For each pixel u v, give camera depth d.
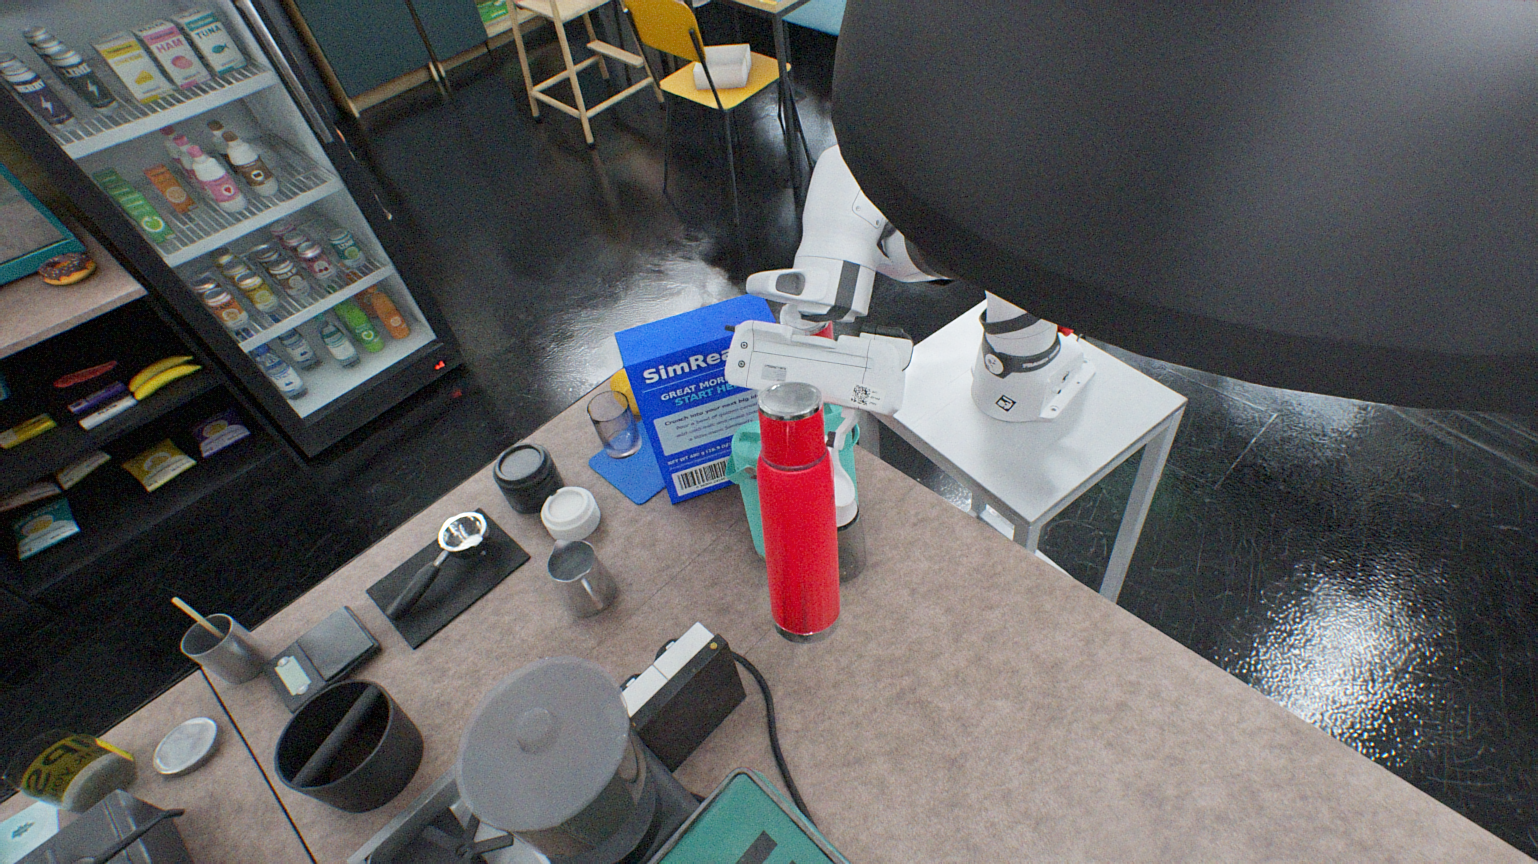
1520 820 1.725
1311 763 0.971
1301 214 0.101
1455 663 1.927
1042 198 0.119
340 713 1.087
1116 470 2.366
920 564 1.194
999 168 0.122
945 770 1.003
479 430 2.774
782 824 0.642
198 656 1.136
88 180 2.012
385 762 1.017
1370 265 0.101
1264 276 0.106
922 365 1.547
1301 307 0.106
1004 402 1.413
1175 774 0.975
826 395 0.877
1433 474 2.249
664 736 0.975
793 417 0.828
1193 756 0.986
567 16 3.660
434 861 1.047
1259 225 0.104
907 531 1.234
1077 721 1.025
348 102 4.348
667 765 1.016
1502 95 0.090
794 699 1.082
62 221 2.406
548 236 3.497
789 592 0.952
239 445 2.682
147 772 1.132
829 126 3.827
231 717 1.176
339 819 1.056
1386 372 0.106
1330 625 2.008
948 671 1.084
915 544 1.217
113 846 0.704
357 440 2.809
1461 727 1.840
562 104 3.955
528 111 4.262
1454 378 0.104
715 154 3.783
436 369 2.906
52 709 2.271
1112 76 0.106
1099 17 0.106
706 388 1.159
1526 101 0.090
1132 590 2.116
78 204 2.019
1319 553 2.132
